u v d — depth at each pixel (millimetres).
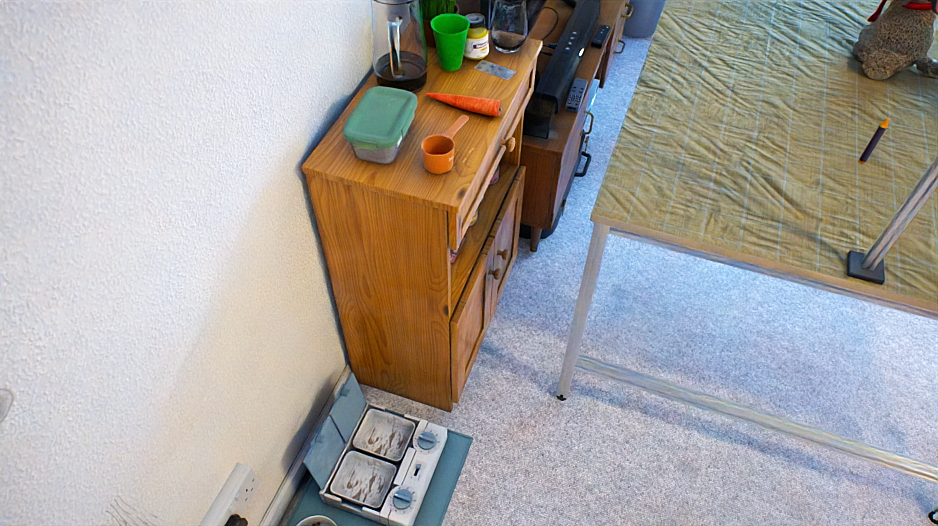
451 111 1423
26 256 781
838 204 1367
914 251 1288
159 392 1093
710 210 1349
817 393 1965
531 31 2312
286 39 1177
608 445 1846
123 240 923
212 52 998
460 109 1428
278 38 1153
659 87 1615
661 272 2249
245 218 1200
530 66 1541
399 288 1518
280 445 1614
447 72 1514
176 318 1084
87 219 852
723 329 2104
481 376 1978
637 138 1491
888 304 1260
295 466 1717
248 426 1427
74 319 876
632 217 1333
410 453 1753
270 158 1228
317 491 1747
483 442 1844
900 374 2013
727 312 2147
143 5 849
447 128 1387
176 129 966
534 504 1737
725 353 2047
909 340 2093
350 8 1373
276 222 1311
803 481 1794
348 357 1908
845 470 1816
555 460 1815
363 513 1679
